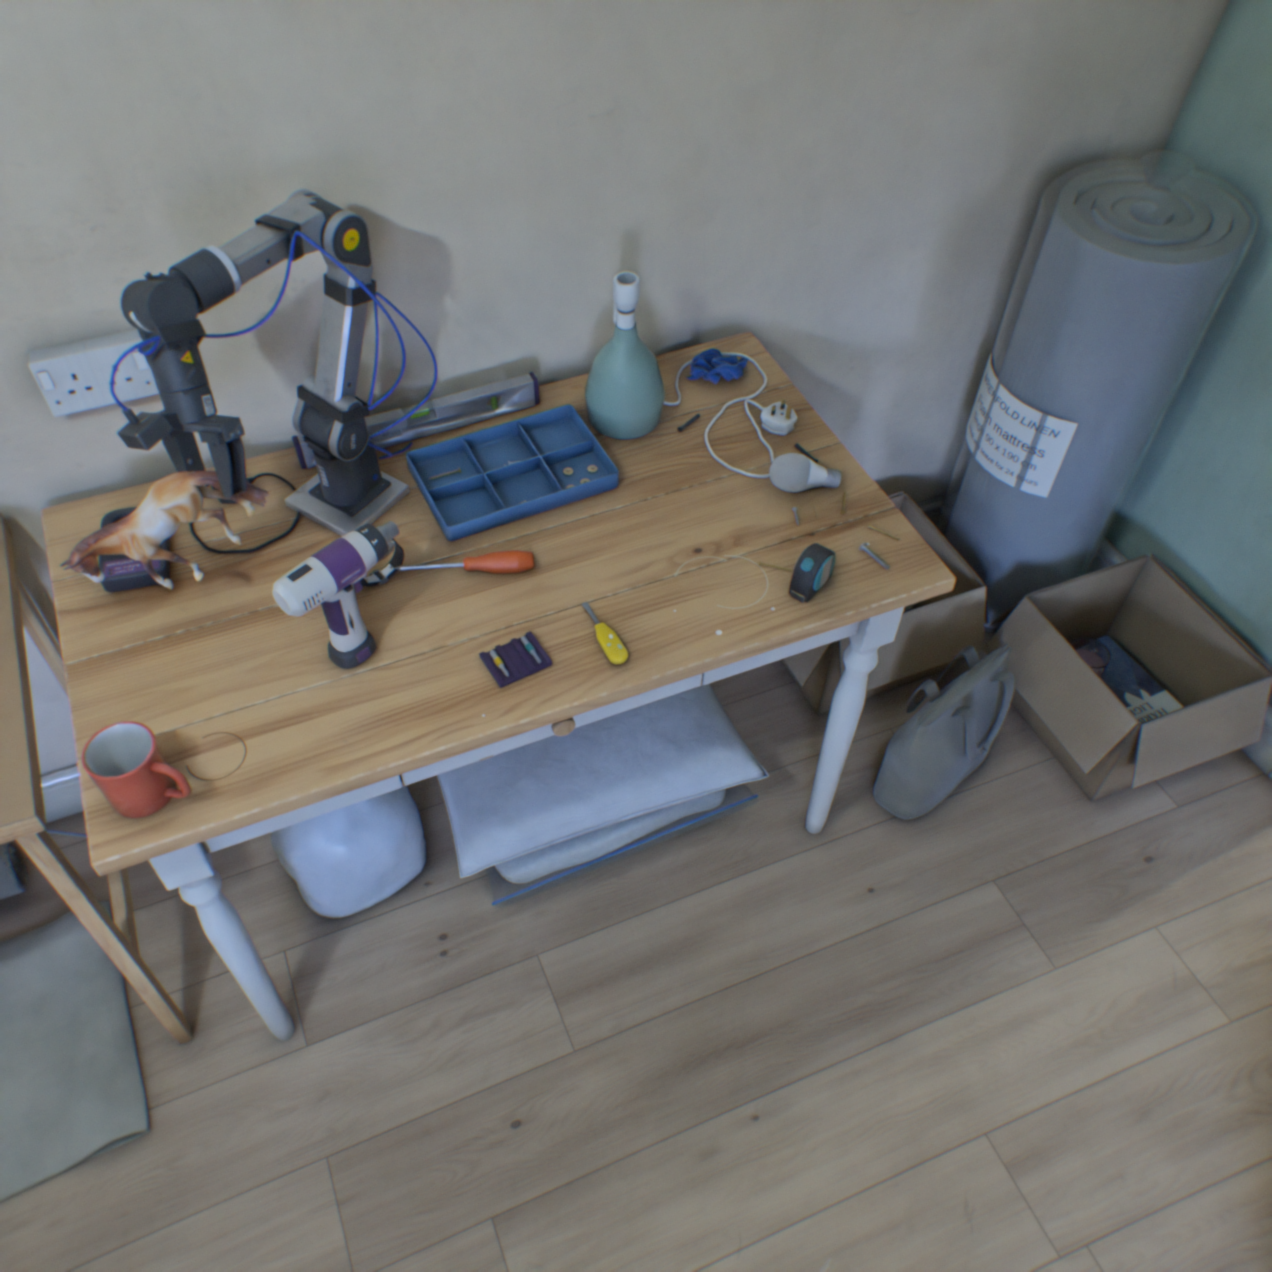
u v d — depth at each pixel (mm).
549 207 1700
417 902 2116
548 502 1695
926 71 1790
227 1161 1833
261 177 1506
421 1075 1916
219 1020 1978
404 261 1671
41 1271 1744
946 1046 1949
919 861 2173
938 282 2132
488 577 1621
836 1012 1985
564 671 1511
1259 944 2072
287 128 1474
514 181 1648
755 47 1647
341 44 1428
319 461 1632
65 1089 1897
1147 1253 1758
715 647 1538
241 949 1672
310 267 1622
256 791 1392
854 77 1747
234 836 1485
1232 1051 1950
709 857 2176
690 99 1665
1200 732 2126
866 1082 1910
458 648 1537
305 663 1520
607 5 1521
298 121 1473
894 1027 1969
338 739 1441
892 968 2037
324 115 1480
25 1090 1901
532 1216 1781
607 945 2062
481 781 2035
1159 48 1944
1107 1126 1870
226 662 1521
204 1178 1818
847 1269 1737
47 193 1423
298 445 1729
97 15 1314
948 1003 1997
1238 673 2200
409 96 1505
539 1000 1997
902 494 2574
